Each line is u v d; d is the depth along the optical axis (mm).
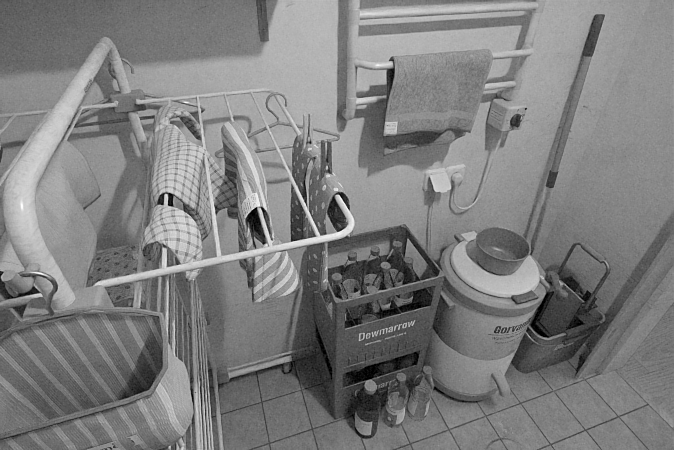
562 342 1521
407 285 1149
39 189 546
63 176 592
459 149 1327
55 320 350
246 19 897
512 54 1044
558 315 1660
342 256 1447
